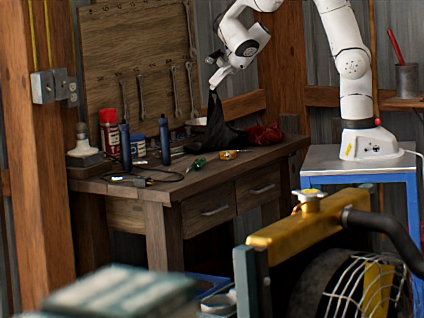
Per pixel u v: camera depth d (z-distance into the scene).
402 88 4.716
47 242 3.892
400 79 4.716
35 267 3.915
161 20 4.555
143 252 4.561
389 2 4.896
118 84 4.354
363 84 3.929
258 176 4.262
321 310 2.634
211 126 4.270
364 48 3.861
